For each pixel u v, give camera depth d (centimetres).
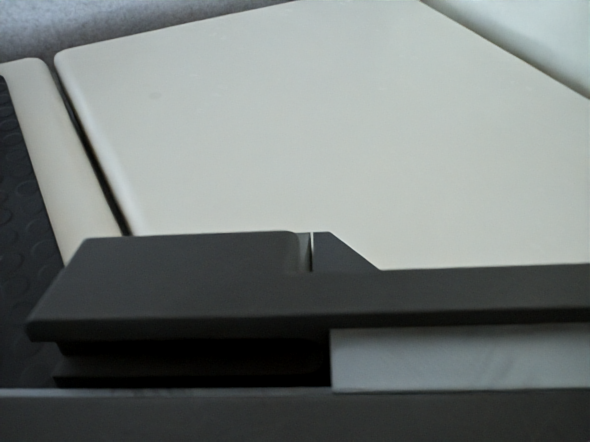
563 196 34.6
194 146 36.7
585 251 31.0
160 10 58.7
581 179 36.1
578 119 41.7
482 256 30.4
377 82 44.4
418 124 40.0
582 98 44.2
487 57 48.8
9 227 29.7
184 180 34.0
